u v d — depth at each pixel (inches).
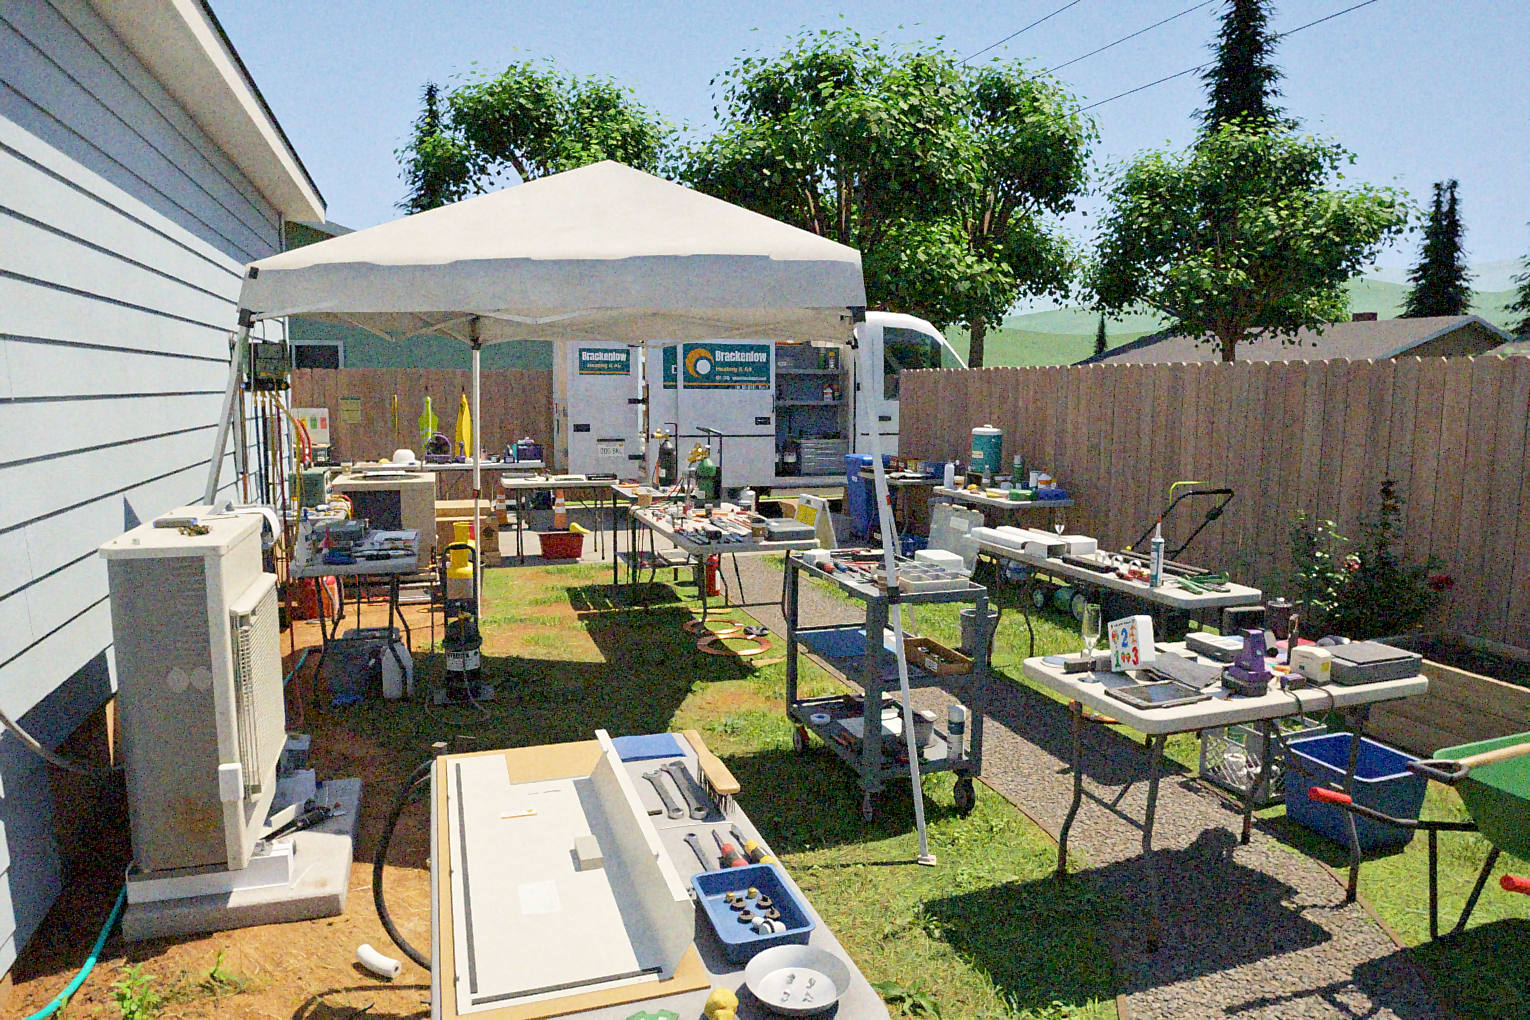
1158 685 108.54
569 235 152.17
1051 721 183.27
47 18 114.39
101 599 131.17
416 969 103.01
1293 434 223.78
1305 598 221.89
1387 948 106.95
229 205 221.68
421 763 159.93
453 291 141.66
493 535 336.25
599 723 180.65
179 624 103.63
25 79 107.64
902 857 129.66
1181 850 130.96
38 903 105.08
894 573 130.02
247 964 103.01
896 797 148.99
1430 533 191.99
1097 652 117.72
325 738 169.37
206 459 193.92
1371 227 879.93
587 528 426.45
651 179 170.28
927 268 682.45
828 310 133.32
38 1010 95.91
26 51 108.37
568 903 62.20
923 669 144.92
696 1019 51.12
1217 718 101.75
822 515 343.06
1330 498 214.67
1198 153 945.28
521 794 78.94
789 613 164.57
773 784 153.65
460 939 57.81
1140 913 114.76
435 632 245.81
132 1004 92.87
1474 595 183.58
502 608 272.92
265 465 150.58
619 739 91.41
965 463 366.60
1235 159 962.74
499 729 176.81
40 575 109.71
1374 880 122.16
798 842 132.82
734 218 148.66
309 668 212.76
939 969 101.54
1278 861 128.02
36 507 109.39
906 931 111.18
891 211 727.34
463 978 53.90
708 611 268.57
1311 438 218.99
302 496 257.95
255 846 115.39
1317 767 134.52
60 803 114.74
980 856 129.89
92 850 120.64
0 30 101.33
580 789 80.12
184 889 110.44
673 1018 50.58
